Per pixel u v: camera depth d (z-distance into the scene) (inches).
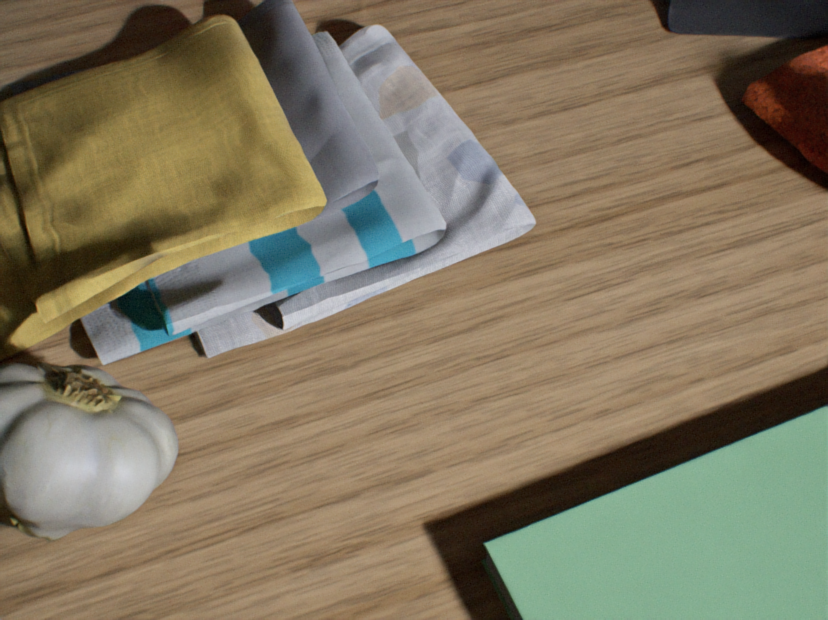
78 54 15.92
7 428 10.53
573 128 15.21
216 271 13.23
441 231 13.45
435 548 11.58
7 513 11.74
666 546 11.20
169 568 11.41
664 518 11.38
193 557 11.48
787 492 11.57
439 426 12.44
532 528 11.29
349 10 16.57
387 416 12.50
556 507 11.88
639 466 12.18
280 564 11.45
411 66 15.28
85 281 12.59
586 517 11.37
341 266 13.07
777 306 13.49
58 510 10.59
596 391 12.74
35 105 14.83
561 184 14.60
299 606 11.20
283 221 13.24
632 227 14.19
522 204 14.02
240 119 13.97
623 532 11.28
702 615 10.78
